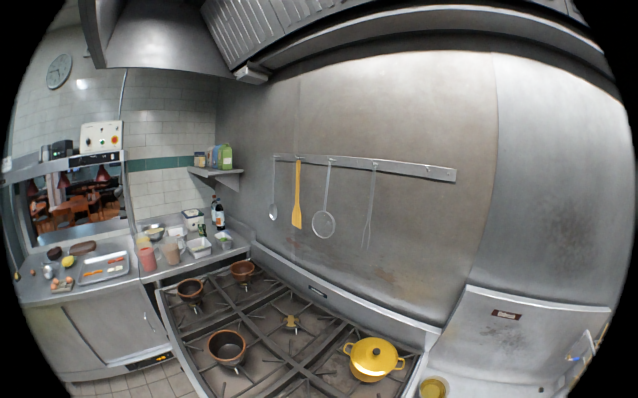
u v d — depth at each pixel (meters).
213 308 0.766
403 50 0.508
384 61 0.563
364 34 0.528
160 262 0.829
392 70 0.553
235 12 0.578
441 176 0.512
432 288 0.563
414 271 0.607
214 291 0.825
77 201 1.727
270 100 0.984
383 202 0.661
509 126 0.344
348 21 0.479
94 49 0.199
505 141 0.363
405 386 0.410
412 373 0.450
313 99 0.794
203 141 1.484
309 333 0.660
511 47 0.253
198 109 1.369
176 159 1.317
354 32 0.524
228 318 0.682
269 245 1.166
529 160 0.315
